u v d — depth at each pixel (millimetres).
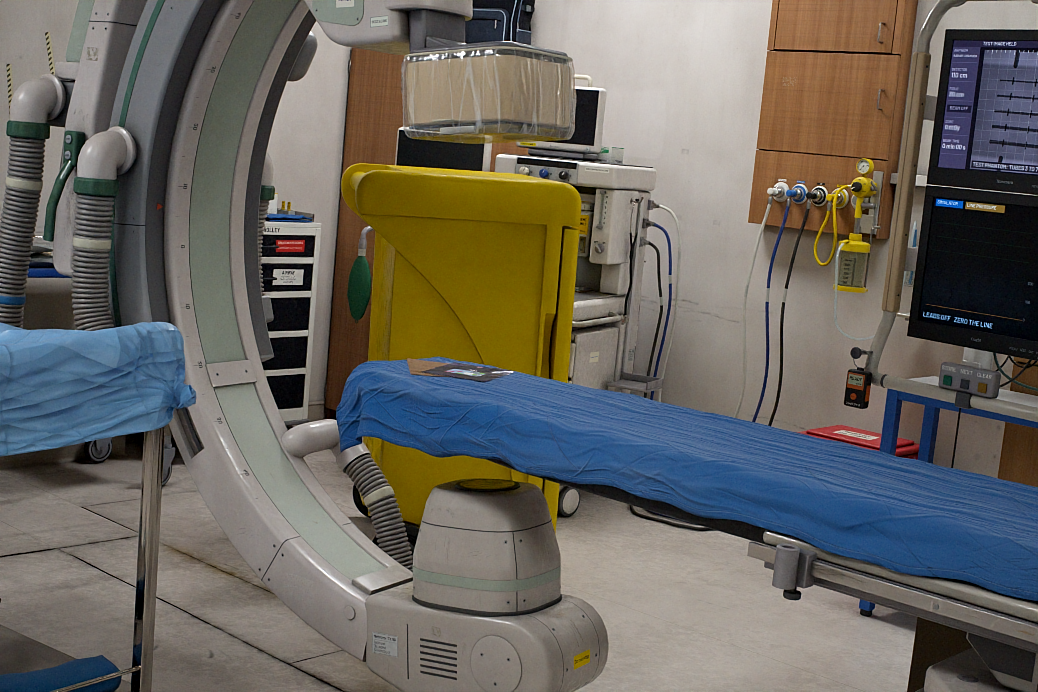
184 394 2739
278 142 6506
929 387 3388
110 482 5485
